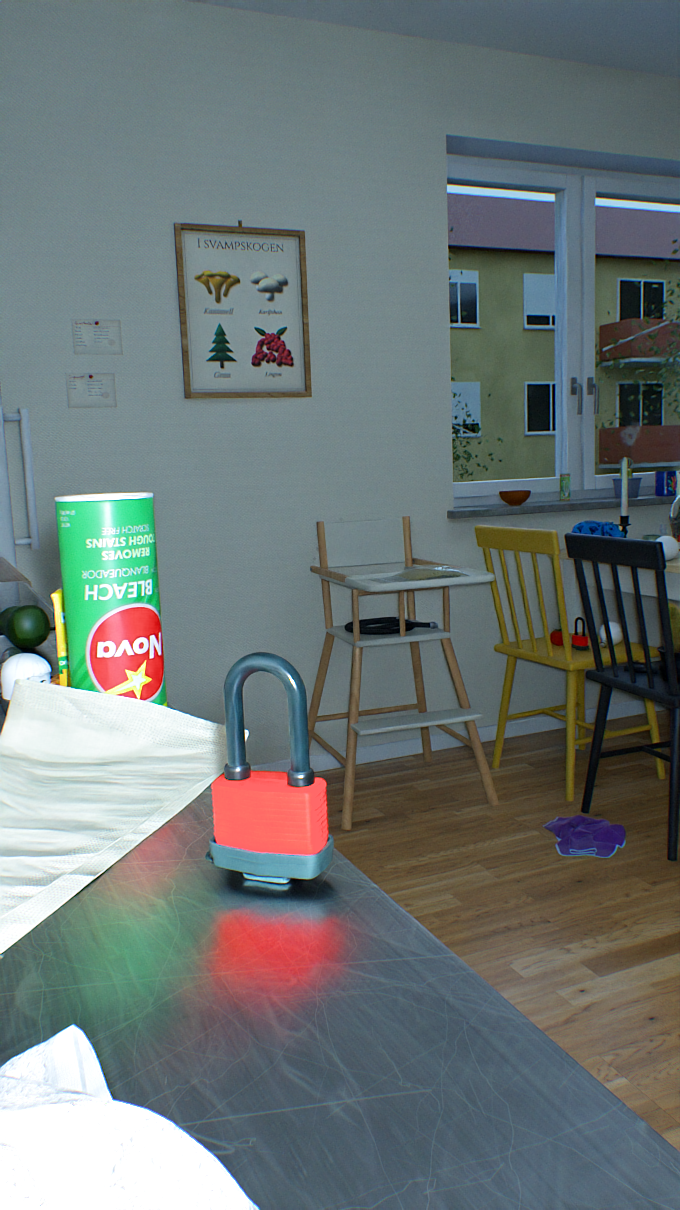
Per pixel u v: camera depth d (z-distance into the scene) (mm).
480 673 3658
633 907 2313
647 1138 275
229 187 3044
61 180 2841
